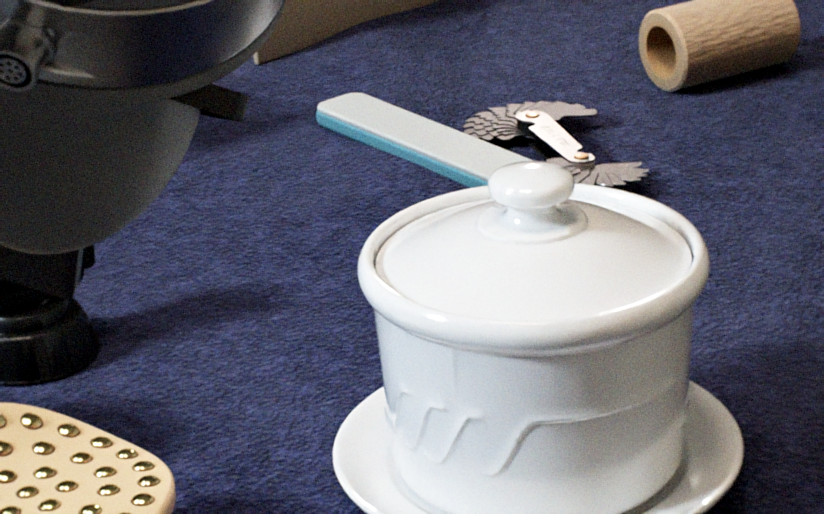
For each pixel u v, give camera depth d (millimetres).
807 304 734
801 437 656
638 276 587
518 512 595
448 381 584
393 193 829
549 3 1033
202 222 822
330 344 726
